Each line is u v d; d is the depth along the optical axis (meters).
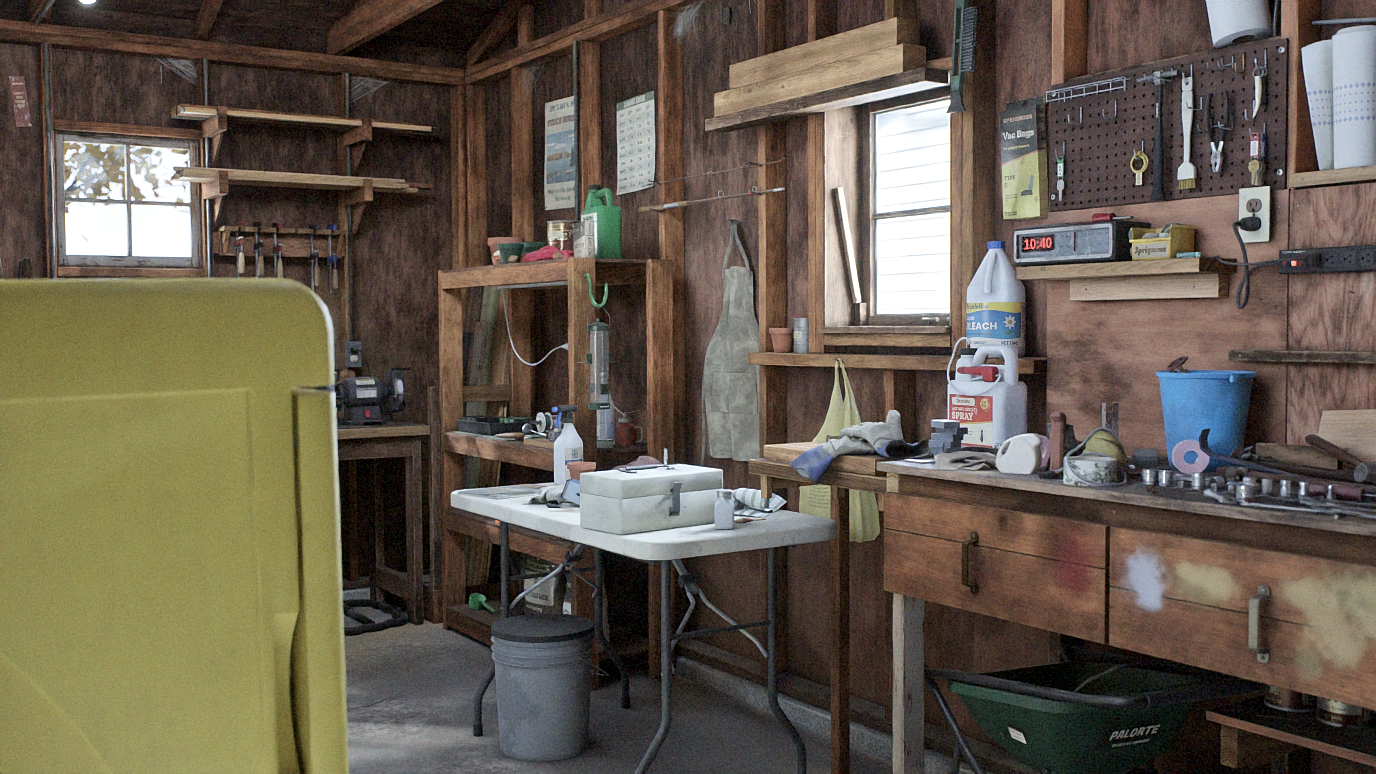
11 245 5.264
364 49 6.021
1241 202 2.787
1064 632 2.508
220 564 1.571
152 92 5.533
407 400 6.189
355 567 5.986
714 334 4.596
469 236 6.202
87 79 5.395
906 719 2.930
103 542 1.498
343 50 5.766
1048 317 3.265
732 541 3.202
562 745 3.794
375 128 5.773
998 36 3.507
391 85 6.096
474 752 3.866
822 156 3.999
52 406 1.464
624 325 5.195
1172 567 2.302
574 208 5.513
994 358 3.368
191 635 1.555
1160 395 2.997
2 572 1.442
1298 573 2.104
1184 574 2.281
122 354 1.488
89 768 1.514
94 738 1.499
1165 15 3.071
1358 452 2.556
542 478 5.833
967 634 3.666
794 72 3.962
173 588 1.542
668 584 3.263
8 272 5.261
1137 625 2.367
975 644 3.641
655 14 4.812
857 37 3.718
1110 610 2.417
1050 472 2.592
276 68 5.768
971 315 3.407
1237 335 2.829
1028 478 2.617
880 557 3.962
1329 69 2.682
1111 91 3.090
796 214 4.257
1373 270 2.548
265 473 1.581
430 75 6.104
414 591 5.511
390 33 6.003
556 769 3.713
